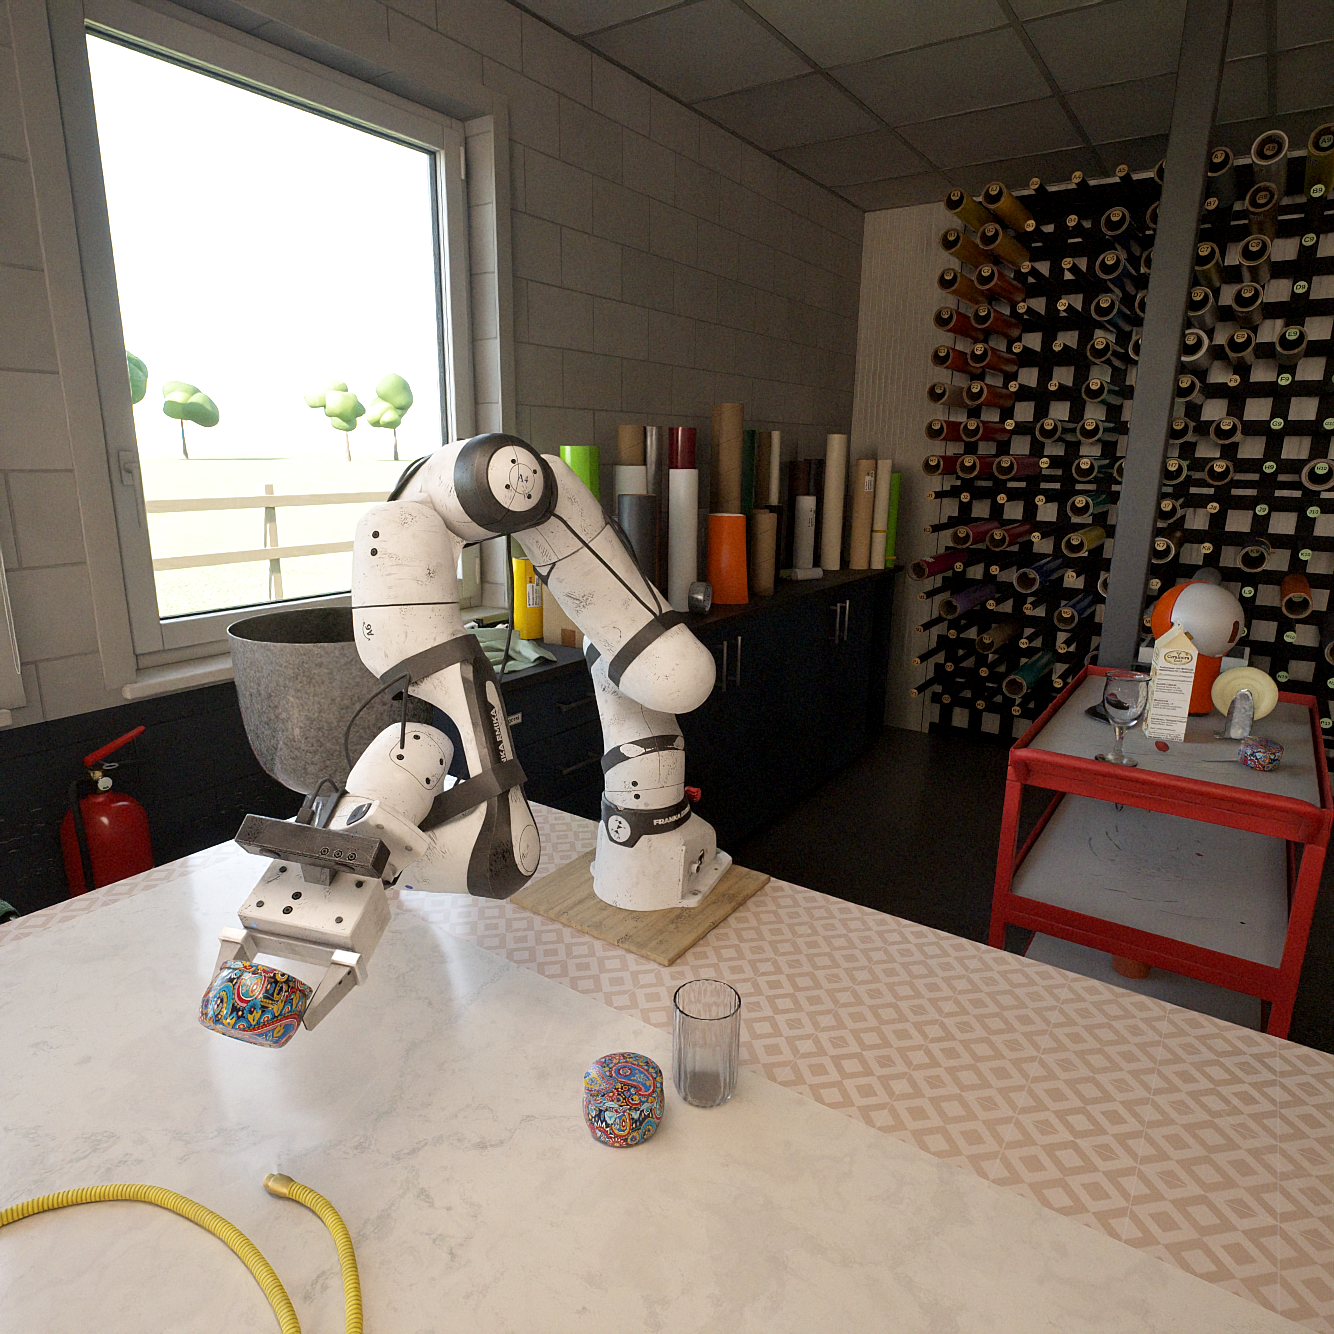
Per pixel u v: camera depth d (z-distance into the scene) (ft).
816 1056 2.982
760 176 11.695
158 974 3.383
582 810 7.849
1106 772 5.245
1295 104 9.828
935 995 3.327
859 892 9.934
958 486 14.313
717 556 10.064
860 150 11.546
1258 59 8.735
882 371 14.847
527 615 8.088
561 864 4.325
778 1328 2.055
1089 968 7.279
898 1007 3.252
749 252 11.744
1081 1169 2.528
